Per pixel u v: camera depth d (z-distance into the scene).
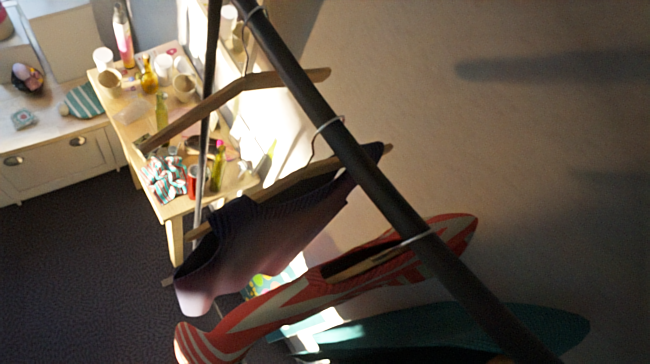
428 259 0.334
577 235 0.505
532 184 0.519
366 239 0.851
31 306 1.800
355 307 1.027
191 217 2.028
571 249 0.517
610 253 0.489
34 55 1.688
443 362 0.610
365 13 0.638
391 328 0.700
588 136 0.460
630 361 0.529
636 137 0.433
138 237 1.967
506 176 0.540
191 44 1.364
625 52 0.419
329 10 0.704
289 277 1.347
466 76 0.536
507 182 0.542
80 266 1.889
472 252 0.631
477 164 0.565
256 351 1.748
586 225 0.494
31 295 1.822
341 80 0.732
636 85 0.421
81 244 1.939
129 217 2.014
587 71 0.442
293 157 0.994
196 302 0.867
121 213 2.022
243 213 0.473
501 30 0.489
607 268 0.498
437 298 0.740
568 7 0.439
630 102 0.427
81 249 1.927
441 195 0.633
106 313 1.796
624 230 0.470
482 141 0.548
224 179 1.215
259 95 1.037
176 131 0.550
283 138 1.004
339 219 0.914
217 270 0.660
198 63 1.369
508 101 0.506
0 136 1.642
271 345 1.762
